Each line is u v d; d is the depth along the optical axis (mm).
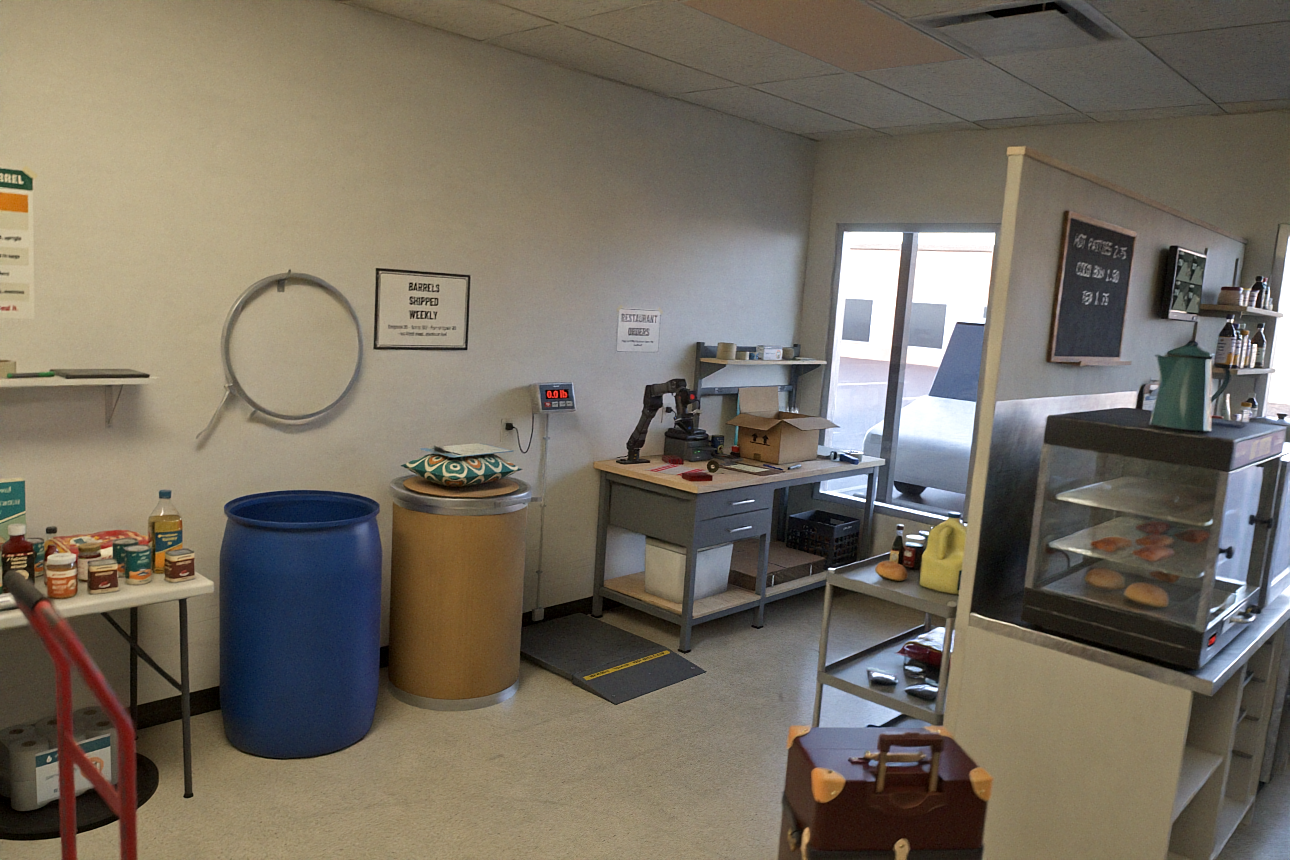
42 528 3258
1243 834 3357
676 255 5372
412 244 4149
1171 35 3422
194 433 3589
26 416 3175
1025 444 2894
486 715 3934
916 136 5699
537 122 4539
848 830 2072
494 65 4318
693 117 5310
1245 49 3535
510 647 4081
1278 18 3155
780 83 4666
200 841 2913
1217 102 4370
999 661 2724
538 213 4623
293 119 3688
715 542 4834
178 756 3415
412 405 4267
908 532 5880
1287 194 4418
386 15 3891
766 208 5898
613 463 5101
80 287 3237
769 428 5303
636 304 5199
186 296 3496
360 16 3822
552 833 3103
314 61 3714
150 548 3022
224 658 3462
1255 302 4138
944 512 8720
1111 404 3422
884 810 2070
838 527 5757
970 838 2112
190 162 3437
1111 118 4873
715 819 3255
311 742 3454
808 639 5108
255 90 3567
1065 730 2603
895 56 3989
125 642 3513
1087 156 5031
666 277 5339
